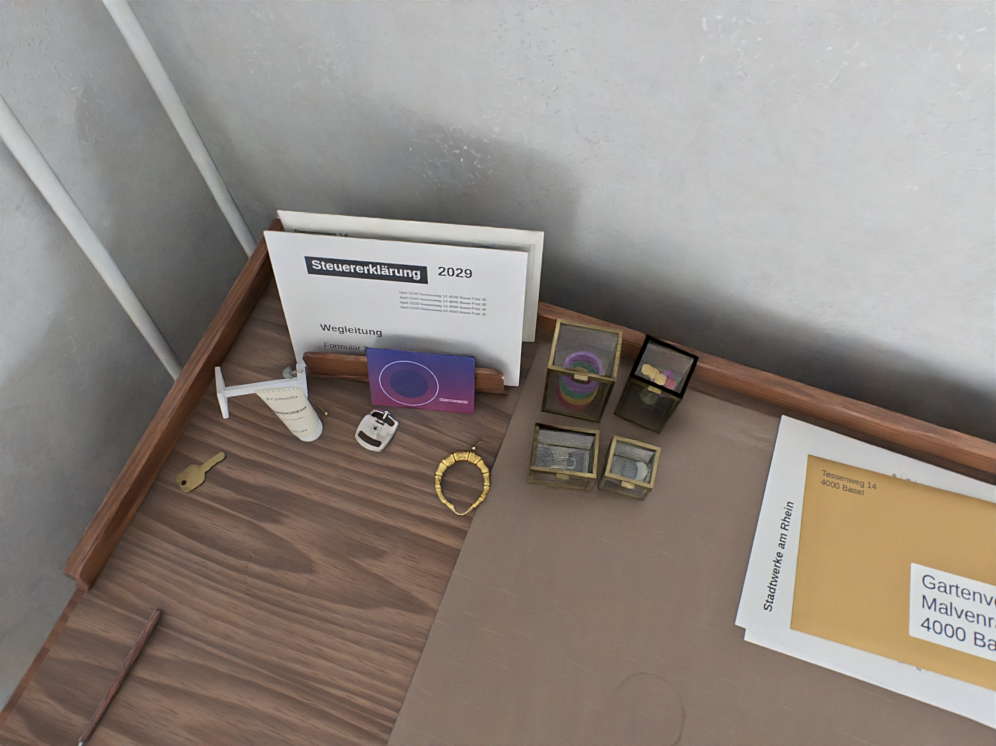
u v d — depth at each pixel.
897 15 0.403
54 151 0.645
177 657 0.585
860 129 0.478
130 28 0.591
